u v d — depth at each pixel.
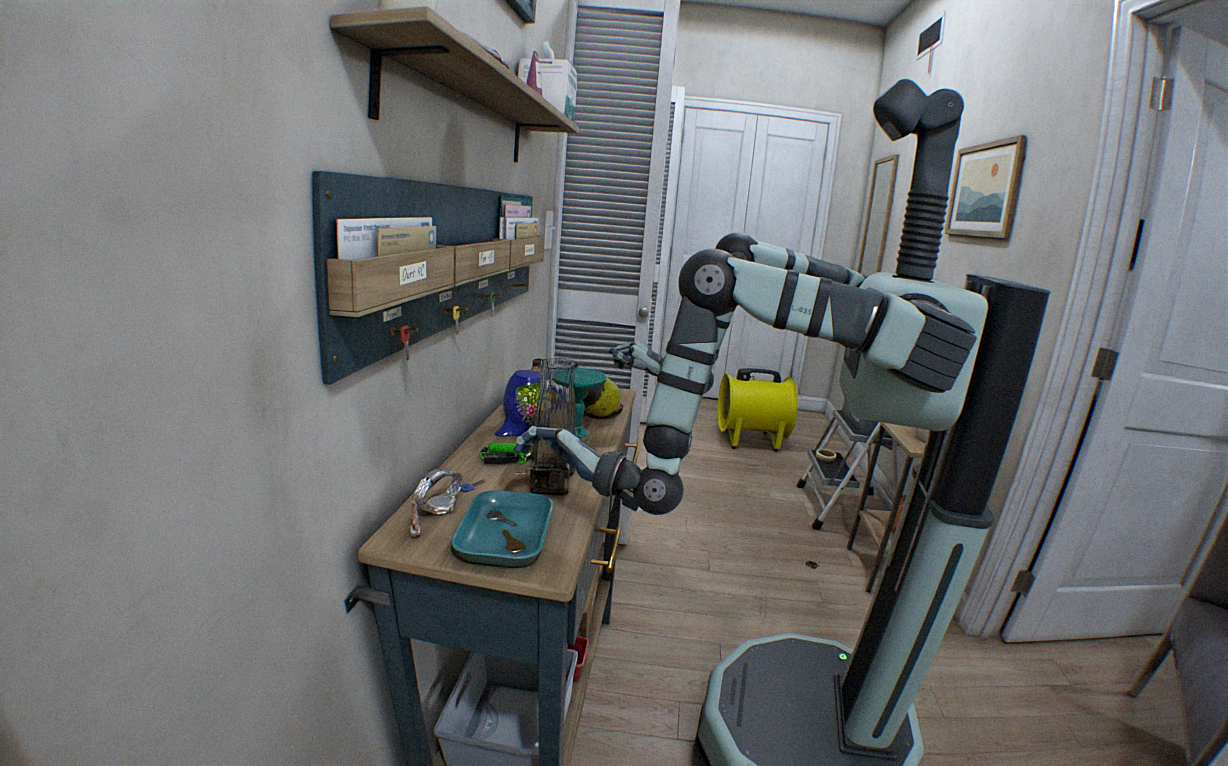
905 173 2.706
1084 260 1.291
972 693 1.409
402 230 0.689
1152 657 1.283
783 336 3.763
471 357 1.089
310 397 0.583
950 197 2.175
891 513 1.789
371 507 0.745
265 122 0.443
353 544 0.701
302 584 0.587
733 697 1.131
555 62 1.073
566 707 1.078
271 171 0.466
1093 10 1.188
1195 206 1.129
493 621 0.709
